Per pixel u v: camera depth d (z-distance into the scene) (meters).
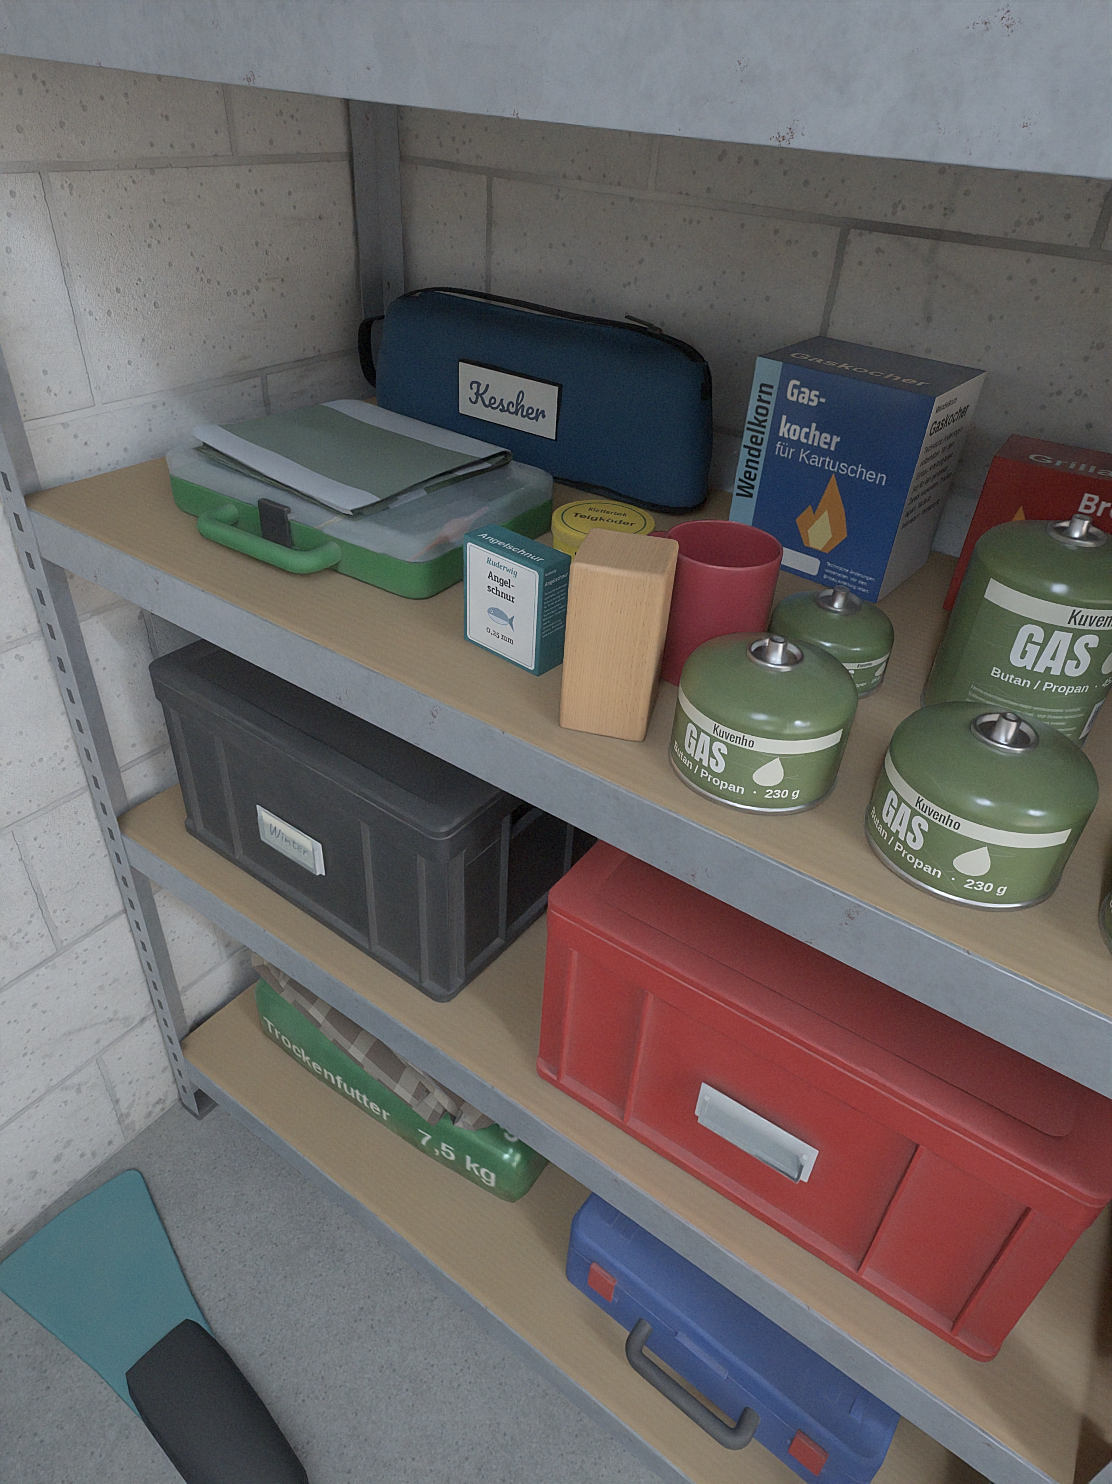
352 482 0.772
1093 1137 0.580
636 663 0.576
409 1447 1.093
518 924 0.969
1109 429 0.789
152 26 0.515
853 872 0.524
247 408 1.060
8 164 0.785
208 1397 1.080
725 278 0.914
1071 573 0.555
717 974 0.664
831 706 0.534
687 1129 0.764
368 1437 1.098
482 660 0.684
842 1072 0.620
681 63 0.370
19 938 1.078
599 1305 1.085
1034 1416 0.662
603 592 0.555
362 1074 1.204
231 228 0.965
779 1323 0.738
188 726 0.970
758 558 0.671
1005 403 0.824
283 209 1.005
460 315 0.948
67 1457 1.071
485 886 0.887
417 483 0.775
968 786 0.479
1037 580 0.559
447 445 0.852
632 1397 1.022
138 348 0.931
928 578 0.841
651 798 0.566
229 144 0.931
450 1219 1.162
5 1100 1.152
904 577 0.827
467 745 0.639
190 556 0.793
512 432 0.952
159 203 0.897
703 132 0.377
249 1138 1.381
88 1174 1.324
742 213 0.879
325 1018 1.210
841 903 0.513
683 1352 1.009
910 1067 0.612
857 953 0.522
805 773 0.545
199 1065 1.315
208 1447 1.036
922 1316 0.689
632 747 0.608
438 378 0.979
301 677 0.719
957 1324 0.671
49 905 1.095
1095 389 0.782
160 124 0.872
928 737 0.508
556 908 0.714
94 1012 1.216
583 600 0.561
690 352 0.853
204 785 1.010
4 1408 1.105
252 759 0.920
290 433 0.864
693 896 0.731
